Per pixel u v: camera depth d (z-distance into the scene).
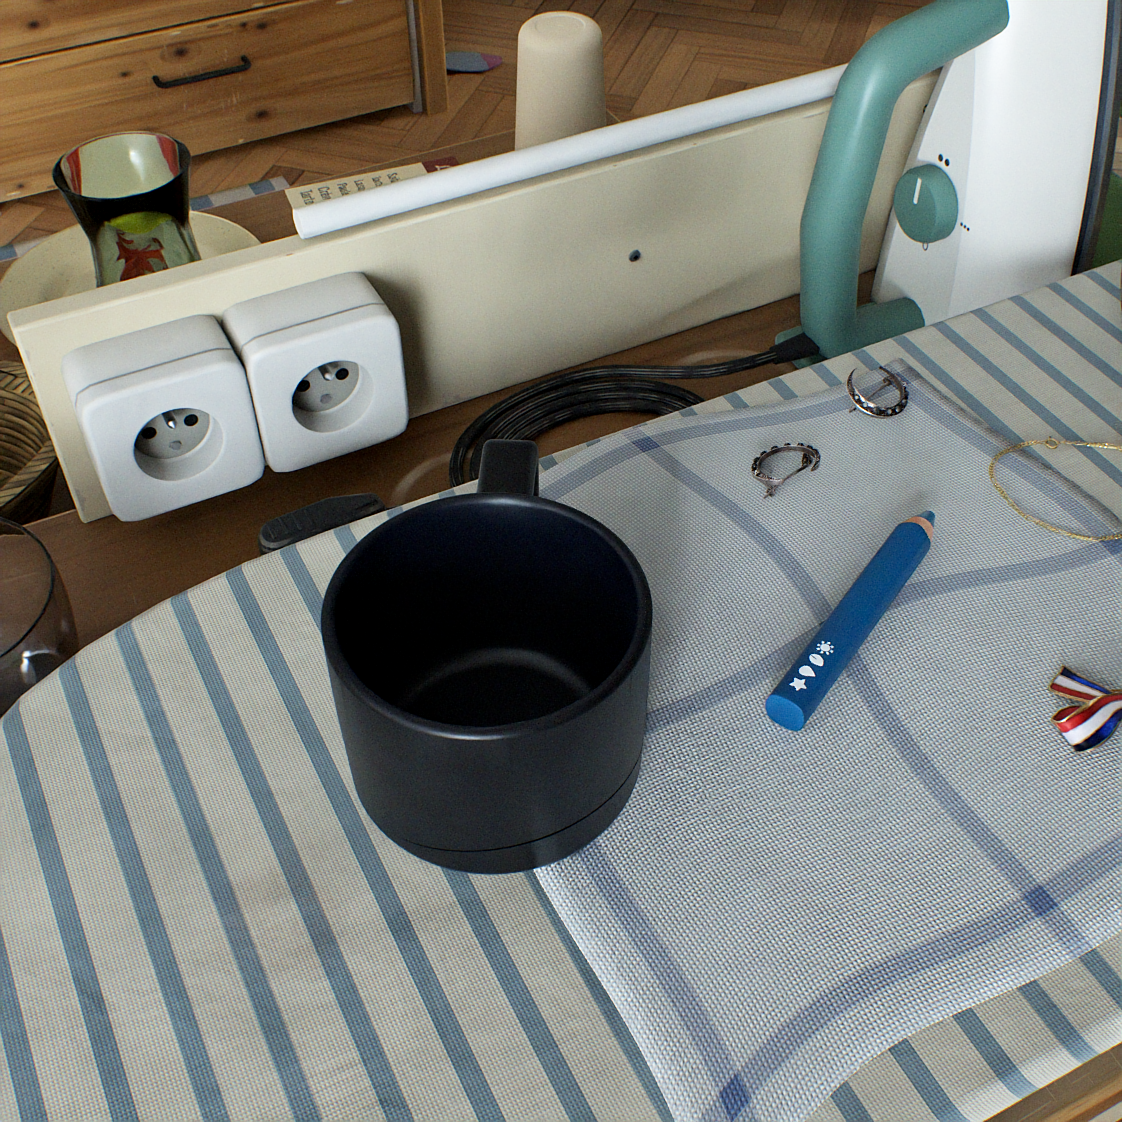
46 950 0.403
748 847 0.425
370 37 2.501
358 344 0.608
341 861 0.423
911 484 0.540
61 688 0.471
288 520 0.606
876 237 0.779
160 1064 0.378
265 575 0.508
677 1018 0.386
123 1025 0.386
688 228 0.708
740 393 0.581
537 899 0.413
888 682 0.470
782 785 0.441
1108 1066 0.466
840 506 0.531
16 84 2.268
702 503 0.533
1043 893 0.413
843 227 0.643
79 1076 0.376
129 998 0.392
